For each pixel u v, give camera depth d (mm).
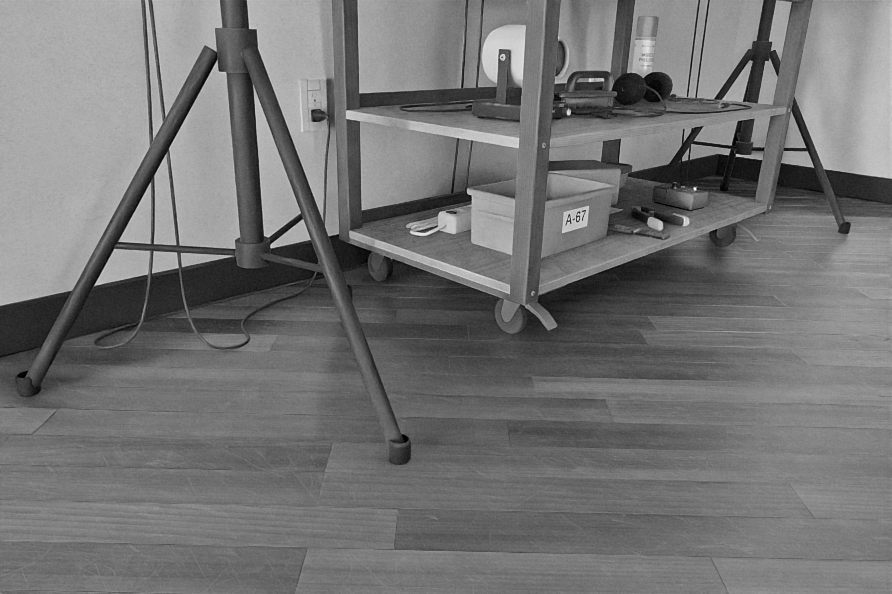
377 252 1542
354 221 1600
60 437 1019
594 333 1427
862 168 2701
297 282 1644
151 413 1088
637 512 896
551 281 1311
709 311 1559
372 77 1671
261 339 1354
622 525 872
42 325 1285
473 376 1235
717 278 1774
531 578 783
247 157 1076
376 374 985
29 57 1169
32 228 1243
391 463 982
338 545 824
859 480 976
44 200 1244
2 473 935
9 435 1021
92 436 1024
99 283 1352
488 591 763
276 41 1473
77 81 1229
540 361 1299
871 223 2357
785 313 1561
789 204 2593
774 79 2849
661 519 884
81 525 844
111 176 1313
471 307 1542
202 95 1393
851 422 1123
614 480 959
